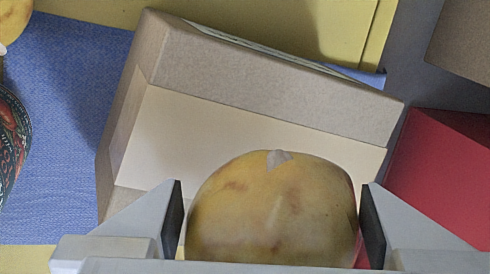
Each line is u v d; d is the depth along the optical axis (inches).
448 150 13.11
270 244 4.98
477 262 4.17
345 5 10.97
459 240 4.58
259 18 10.47
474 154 12.29
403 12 13.42
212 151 7.72
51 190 10.45
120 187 7.47
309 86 7.88
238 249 5.08
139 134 7.27
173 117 7.34
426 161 13.83
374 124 8.50
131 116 7.58
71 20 9.31
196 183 7.82
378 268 4.90
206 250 5.24
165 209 5.40
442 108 15.21
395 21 13.46
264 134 7.90
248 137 7.83
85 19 9.41
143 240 4.77
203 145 7.64
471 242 12.11
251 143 7.88
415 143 14.32
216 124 7.59
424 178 13.84
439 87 14.85
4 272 11.02
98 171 9.27
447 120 13.88
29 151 9.44
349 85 8.14
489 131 13.61
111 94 10.04
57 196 10.54
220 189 5.71
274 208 5.15
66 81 9.66
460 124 13.73
